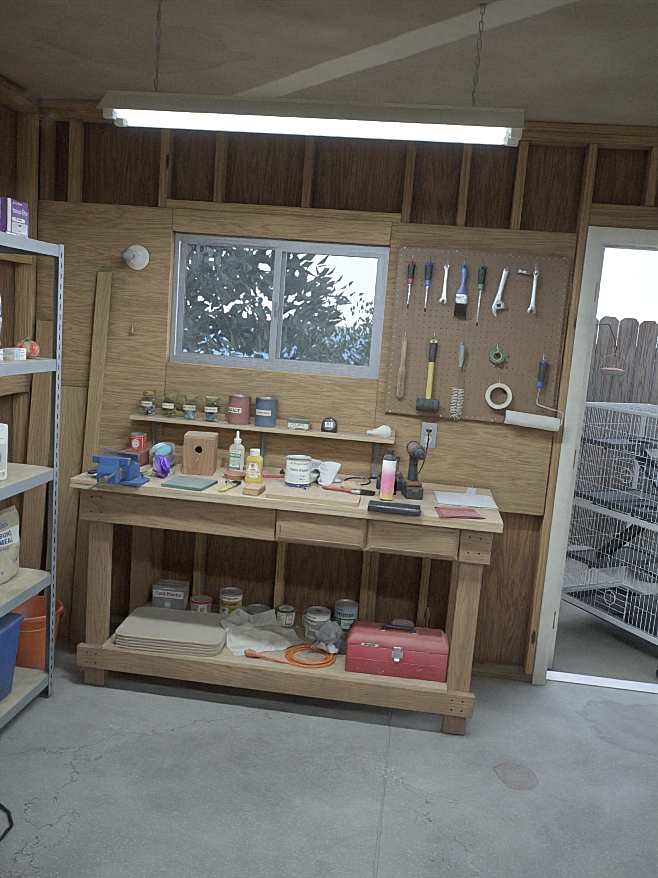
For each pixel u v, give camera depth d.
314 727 3.079
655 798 2.775
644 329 5.707
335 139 3.489
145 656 3.193
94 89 3.330
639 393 5.774
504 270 3.336
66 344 3.688
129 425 3.705
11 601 2.778
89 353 3.680
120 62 2.935
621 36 2.319
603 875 2.351
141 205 3.640
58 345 2.943
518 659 3.719
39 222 3.621
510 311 3.388
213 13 2.387
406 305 3.440
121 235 3.581
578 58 2.526
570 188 3.393
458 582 3.024
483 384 3.446
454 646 3.062
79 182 3.624
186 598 3.662
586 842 2.500
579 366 3.396
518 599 3.678
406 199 3.411
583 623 4.454
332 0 2.223
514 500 3.525
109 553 3.199
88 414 3.628
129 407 3.692
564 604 4.752
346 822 2.506
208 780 2.674
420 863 2.341
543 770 2.899
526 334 3.393
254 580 3.830
